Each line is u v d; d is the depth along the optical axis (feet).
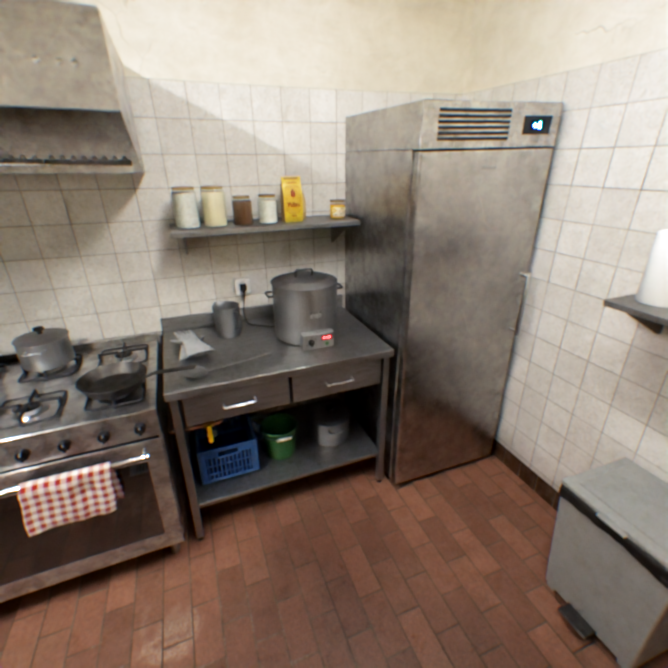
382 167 6.121
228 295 7.518
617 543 4.709
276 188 7.092
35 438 4.808
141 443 5.281
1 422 5.000
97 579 6.151
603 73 5.332
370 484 7.772
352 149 6.982
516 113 5.487
